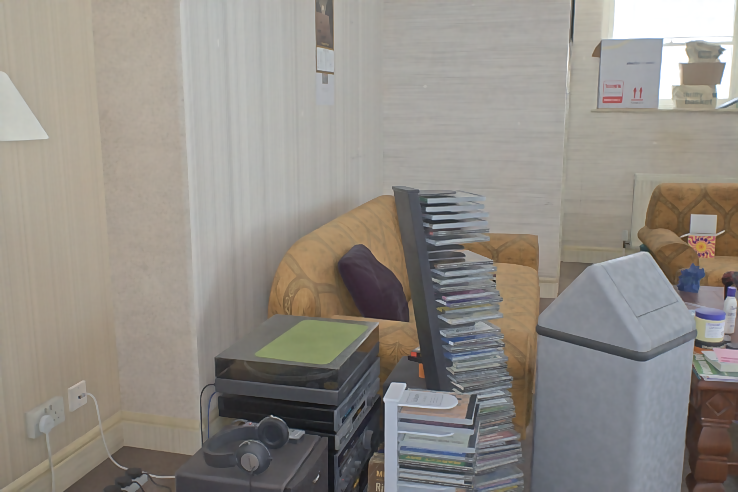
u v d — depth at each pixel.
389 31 5.039
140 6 2.509
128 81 2.573
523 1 4.766
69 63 2.467
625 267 2.233
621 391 2.132
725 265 4.240
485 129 4.988
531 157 4.940
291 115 3.493
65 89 2.455
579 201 6.149
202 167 2.679
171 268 2.673
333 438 1.895
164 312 2.720
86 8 2.537
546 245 5.025
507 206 5.047
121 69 2.571
